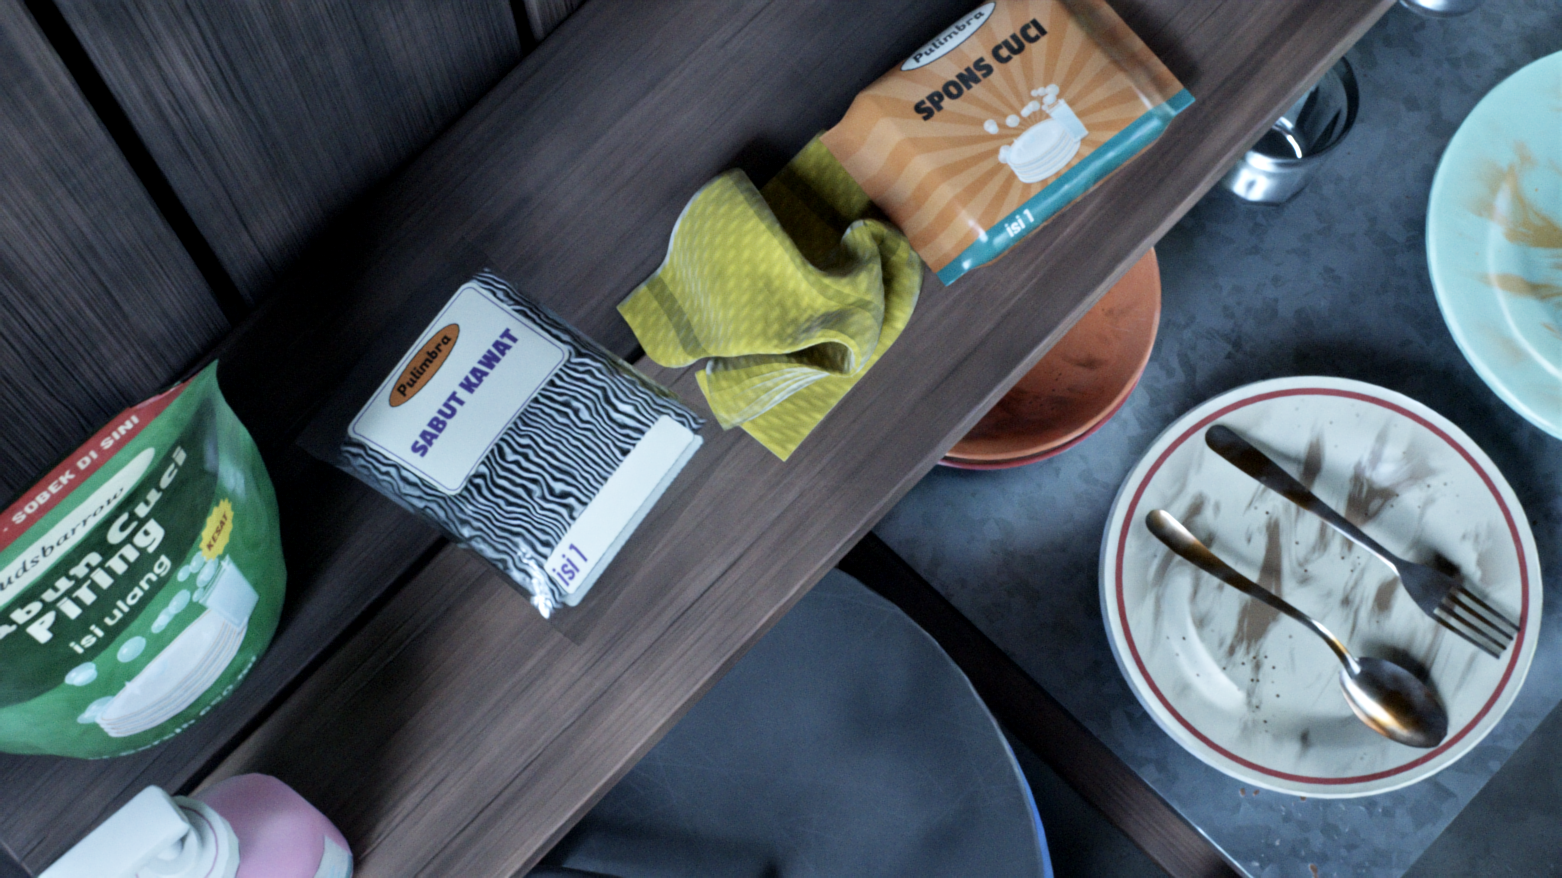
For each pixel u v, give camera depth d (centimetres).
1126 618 141.0
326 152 97.7
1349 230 151.0
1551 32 154.1
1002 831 125.7
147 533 85.2
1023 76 100.8
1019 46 101.2
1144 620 141.2
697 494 99.7
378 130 99.8
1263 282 150.2
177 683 91.2
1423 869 214.7
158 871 82.7
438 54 99.1
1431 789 142.4
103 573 84.7
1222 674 141.4
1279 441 144.5
